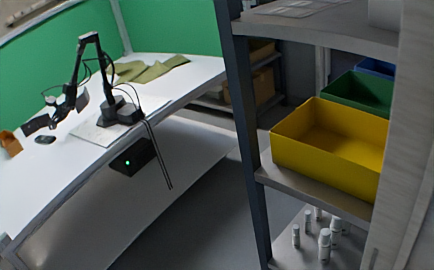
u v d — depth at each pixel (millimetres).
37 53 1466
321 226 1241
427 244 423
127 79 1660
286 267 1158
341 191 780
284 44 2221
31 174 1269
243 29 515
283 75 2433
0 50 1242
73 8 1465
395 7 397
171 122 2310
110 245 1692
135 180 1967
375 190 708
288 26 464
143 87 1577
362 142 877
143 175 1984
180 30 1655
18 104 1555
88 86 1770
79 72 1807
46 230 1836
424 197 356
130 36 1903
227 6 485
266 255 1142
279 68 2387
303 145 742
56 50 1565
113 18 1751
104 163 1285
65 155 1299
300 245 1203
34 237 1819
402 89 286
